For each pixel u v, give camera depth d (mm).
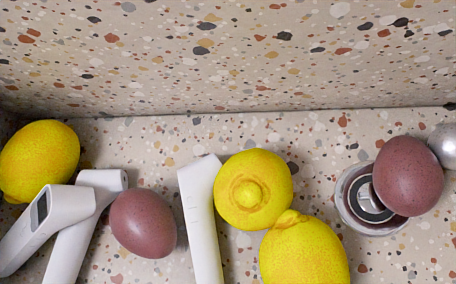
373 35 320
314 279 333
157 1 290
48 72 398
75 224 425
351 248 405
